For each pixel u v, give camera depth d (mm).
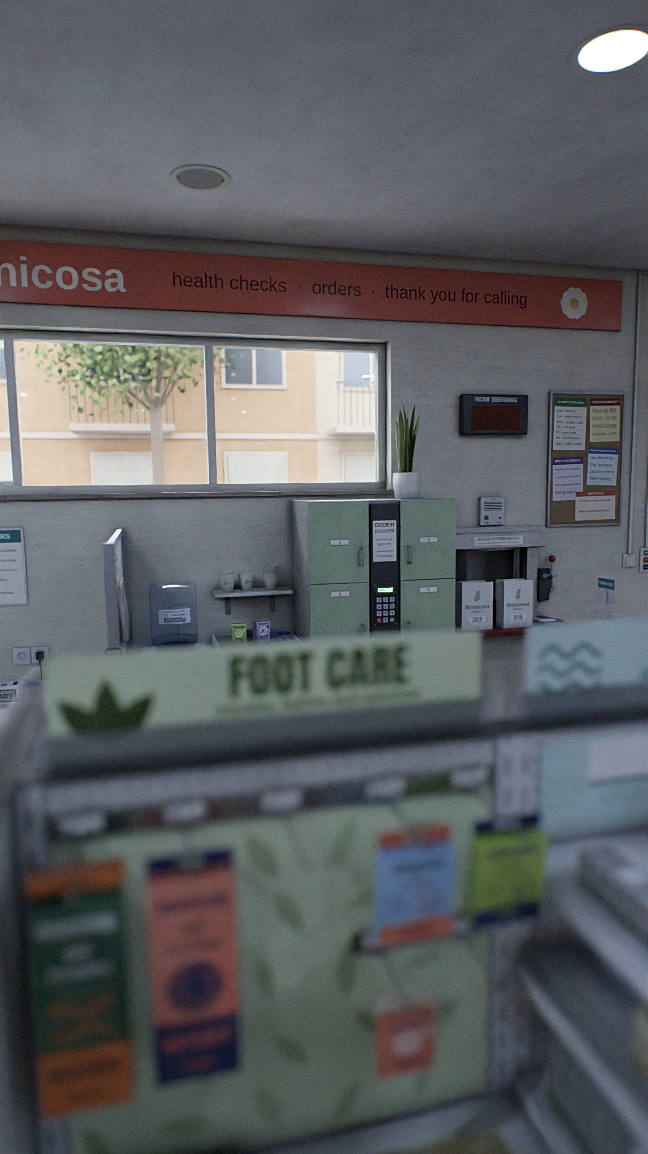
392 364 3857
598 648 1132
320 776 999
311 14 1887
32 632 3564
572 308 4060
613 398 4194
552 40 2011
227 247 3579
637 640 1148
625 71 2166
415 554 3545
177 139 2543
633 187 3006
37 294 3378
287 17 1898
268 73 2150
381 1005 931
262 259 3611
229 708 996
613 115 2421
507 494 4113
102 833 925
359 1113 1077
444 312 3877
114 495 3565
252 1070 1025
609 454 4231
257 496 3761
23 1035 914
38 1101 949
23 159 2678
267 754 984
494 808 974
